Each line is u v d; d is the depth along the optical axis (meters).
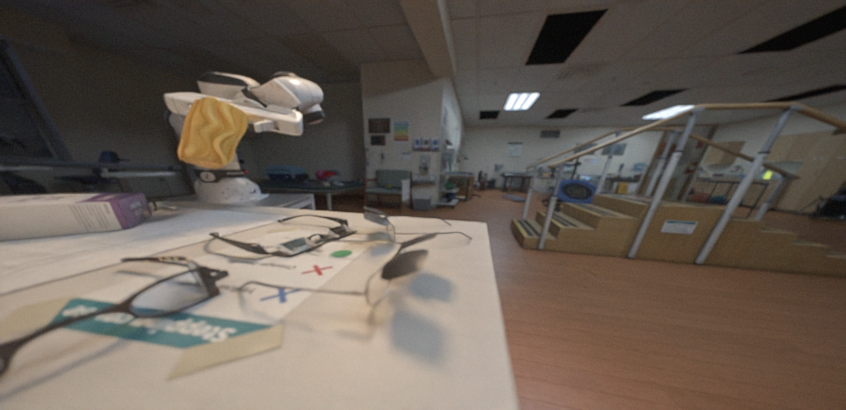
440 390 0.096
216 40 2.786
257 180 3.613
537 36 2.503
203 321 0.133
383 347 0.118
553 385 0.734
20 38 2.381
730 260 1.714
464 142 7.842
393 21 2.324
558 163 1.679
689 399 0.701
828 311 1.192
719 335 0.988
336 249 0.254
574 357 0.848
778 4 1.945
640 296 1.285
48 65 2.768
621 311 1.140
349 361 0.109
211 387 0.095
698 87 3.807
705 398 0.706
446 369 0.106
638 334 0.979
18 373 0.098
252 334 0.124
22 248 0.230
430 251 0.257
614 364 0.822
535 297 1.243
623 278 1.500
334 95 4.190
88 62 3.040
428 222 0.394
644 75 3.415
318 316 0.141
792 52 2.671
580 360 0.835
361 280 0.187
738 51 2.676
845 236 2.802
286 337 0.123
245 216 0.396
